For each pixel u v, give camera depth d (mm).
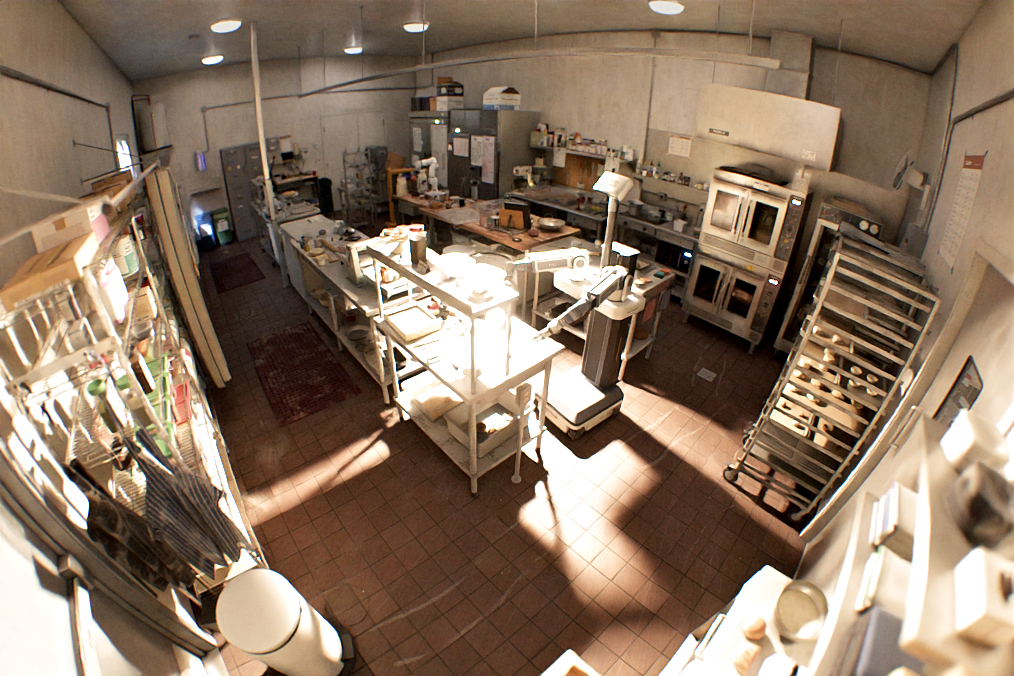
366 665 1407
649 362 3649
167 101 4783
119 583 859
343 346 3725
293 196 5486
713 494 2328
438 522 2183
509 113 5468
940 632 217
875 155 2759
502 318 2452
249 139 6208
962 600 229
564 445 2754
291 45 4840
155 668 800
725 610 1238
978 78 842
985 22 606
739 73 3544
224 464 2172
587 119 5352
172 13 2070
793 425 2018
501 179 5928
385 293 2608
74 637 486
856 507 1442
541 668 1453
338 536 2029
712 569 1857
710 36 3580
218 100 5450
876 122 2614
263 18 3085
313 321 4113
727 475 2398
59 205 1314
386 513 2207
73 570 651
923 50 1549
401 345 2235
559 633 1613
